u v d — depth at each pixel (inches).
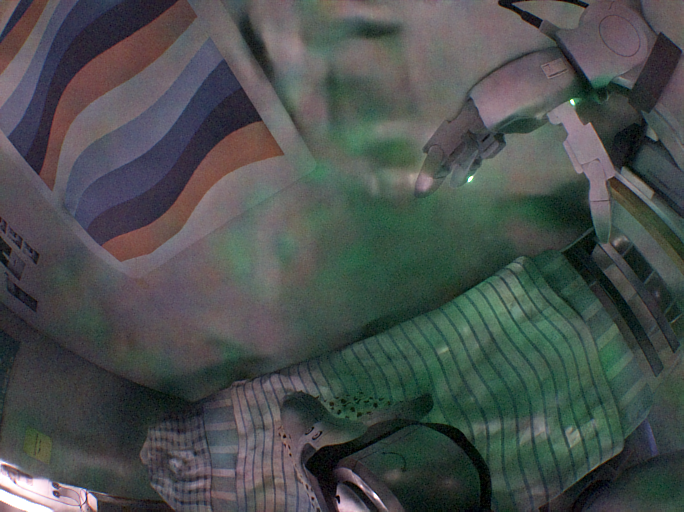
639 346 6.39
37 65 2.56
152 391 22.63
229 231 10.44
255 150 8.11
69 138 5.24
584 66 2.63
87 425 11.92
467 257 15.81
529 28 5.91
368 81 7.41
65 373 12.78
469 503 2.18
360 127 8.57
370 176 10.12
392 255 13.85
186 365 18.90
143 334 14.50
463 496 2.17
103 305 11.62
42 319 10.91
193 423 15.74
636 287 8.07
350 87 7.46
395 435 3.59
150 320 13.53
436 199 11.71
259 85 6.57
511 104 4.39
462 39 6.50
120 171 7.05
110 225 8.20
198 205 8.95
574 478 4.48
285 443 11.96
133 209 8.19
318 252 12.48
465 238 14.33
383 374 13.38
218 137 7.48
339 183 10.06
